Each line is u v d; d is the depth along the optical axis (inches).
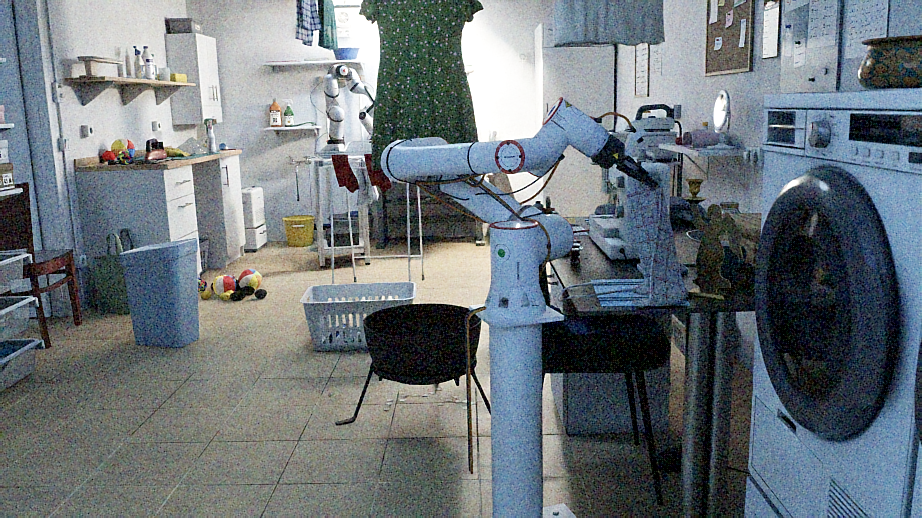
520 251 68.70
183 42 241.82
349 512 89.50
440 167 72.58
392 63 145.84
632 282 79.35
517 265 68.90
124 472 100.62
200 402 124.83
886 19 85.27
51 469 101.70
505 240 68.65
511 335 70.01
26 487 96.73
